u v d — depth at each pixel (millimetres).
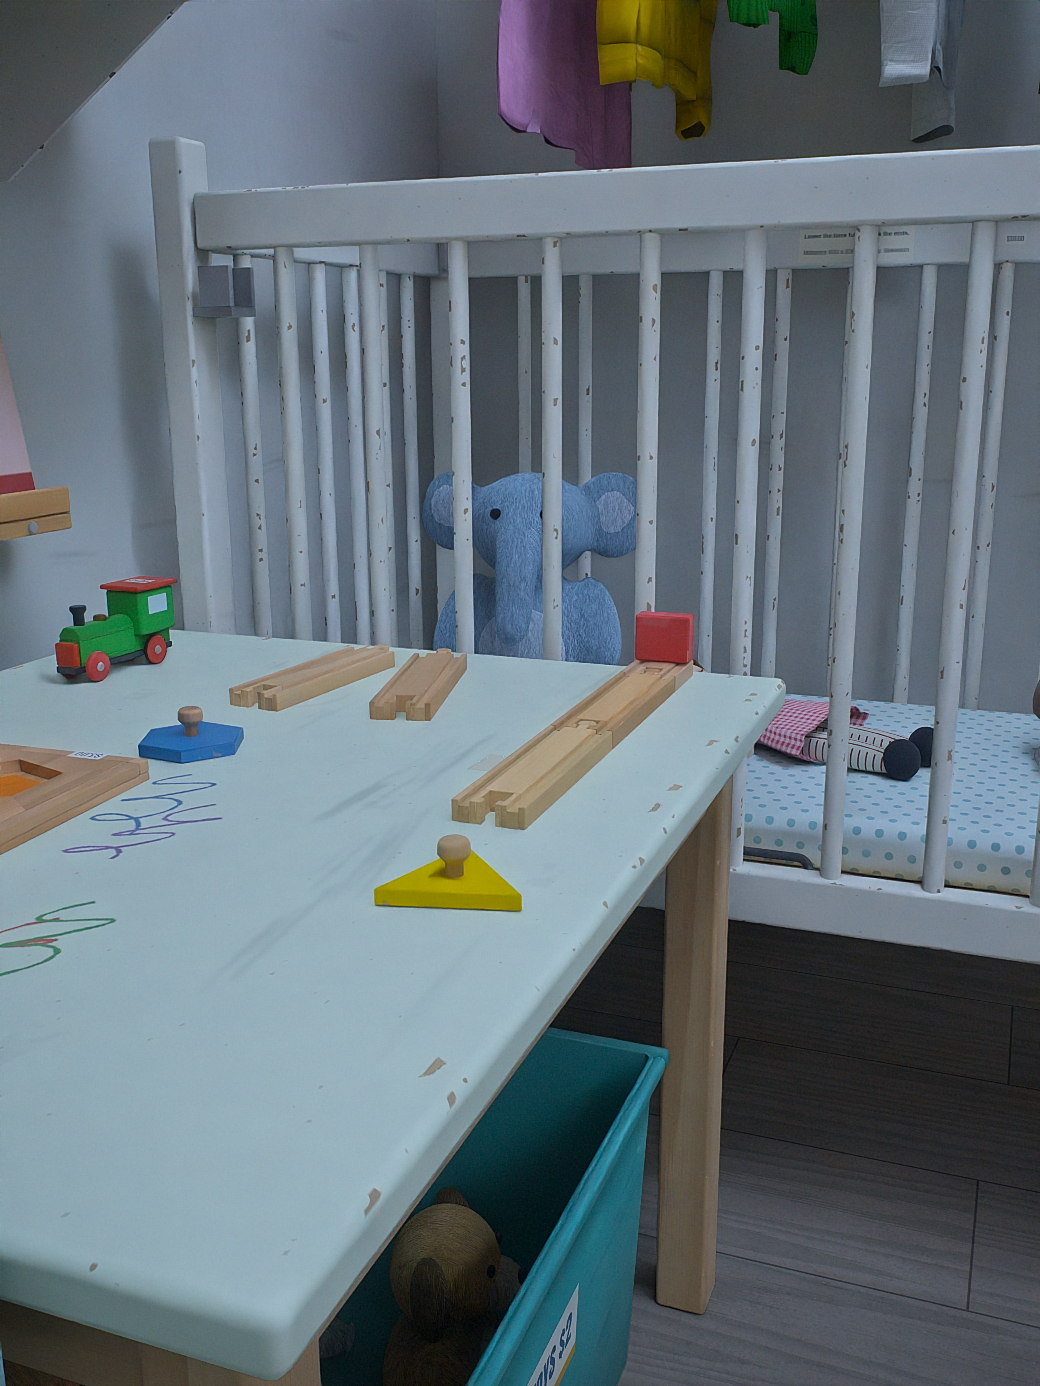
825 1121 1288
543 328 999
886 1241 1114
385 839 639
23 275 1020
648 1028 1467
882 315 1536
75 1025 463
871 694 1646
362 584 1438
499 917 550
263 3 1289
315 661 961
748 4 1162
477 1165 997
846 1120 1289
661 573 1706
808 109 1511
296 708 876
